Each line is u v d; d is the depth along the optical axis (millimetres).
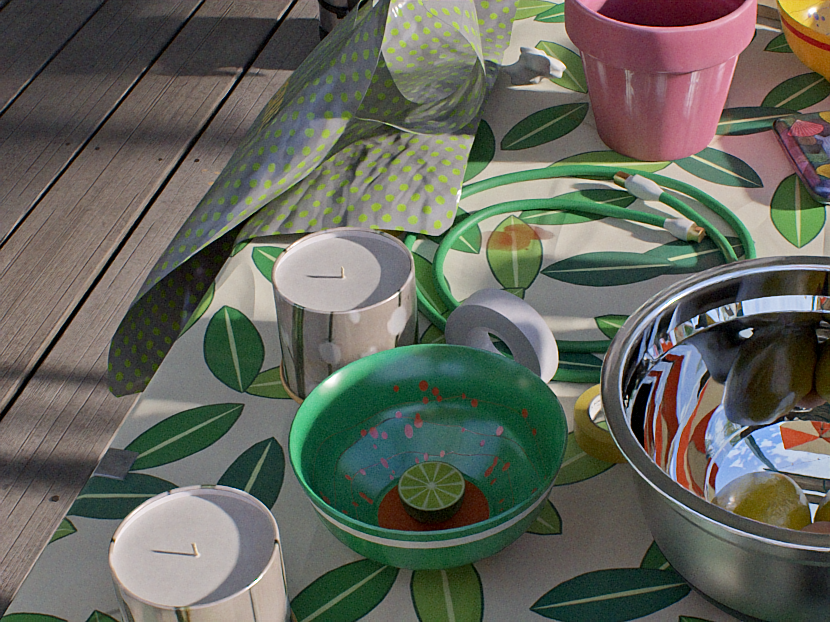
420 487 962
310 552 966
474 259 1178
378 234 1073
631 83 1207
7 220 2575
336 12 2788
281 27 3002
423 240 1199
